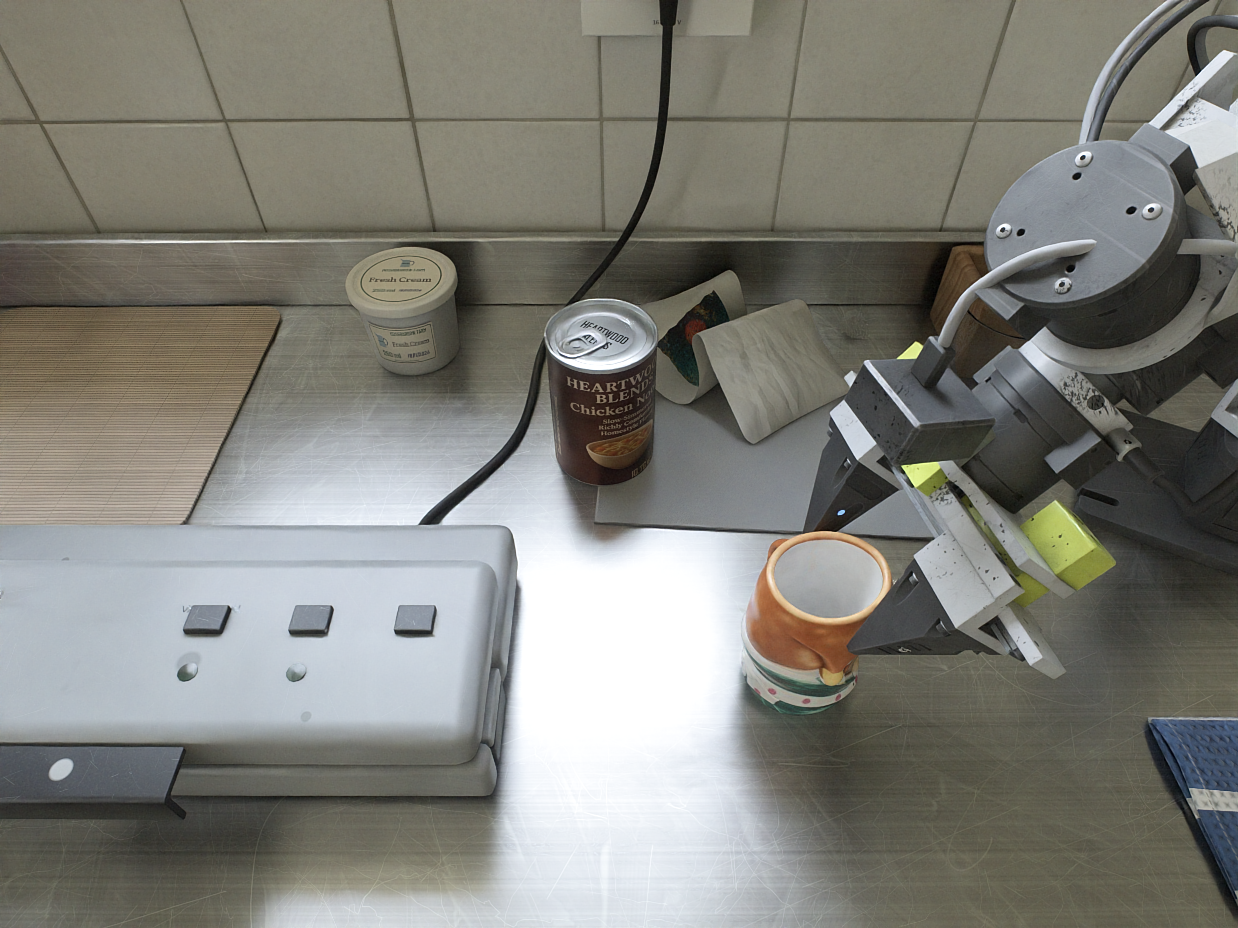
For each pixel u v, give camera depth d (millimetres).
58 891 407
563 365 514
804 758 455
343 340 710
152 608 426
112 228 713
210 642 413
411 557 489
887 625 377
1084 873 414
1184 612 521
